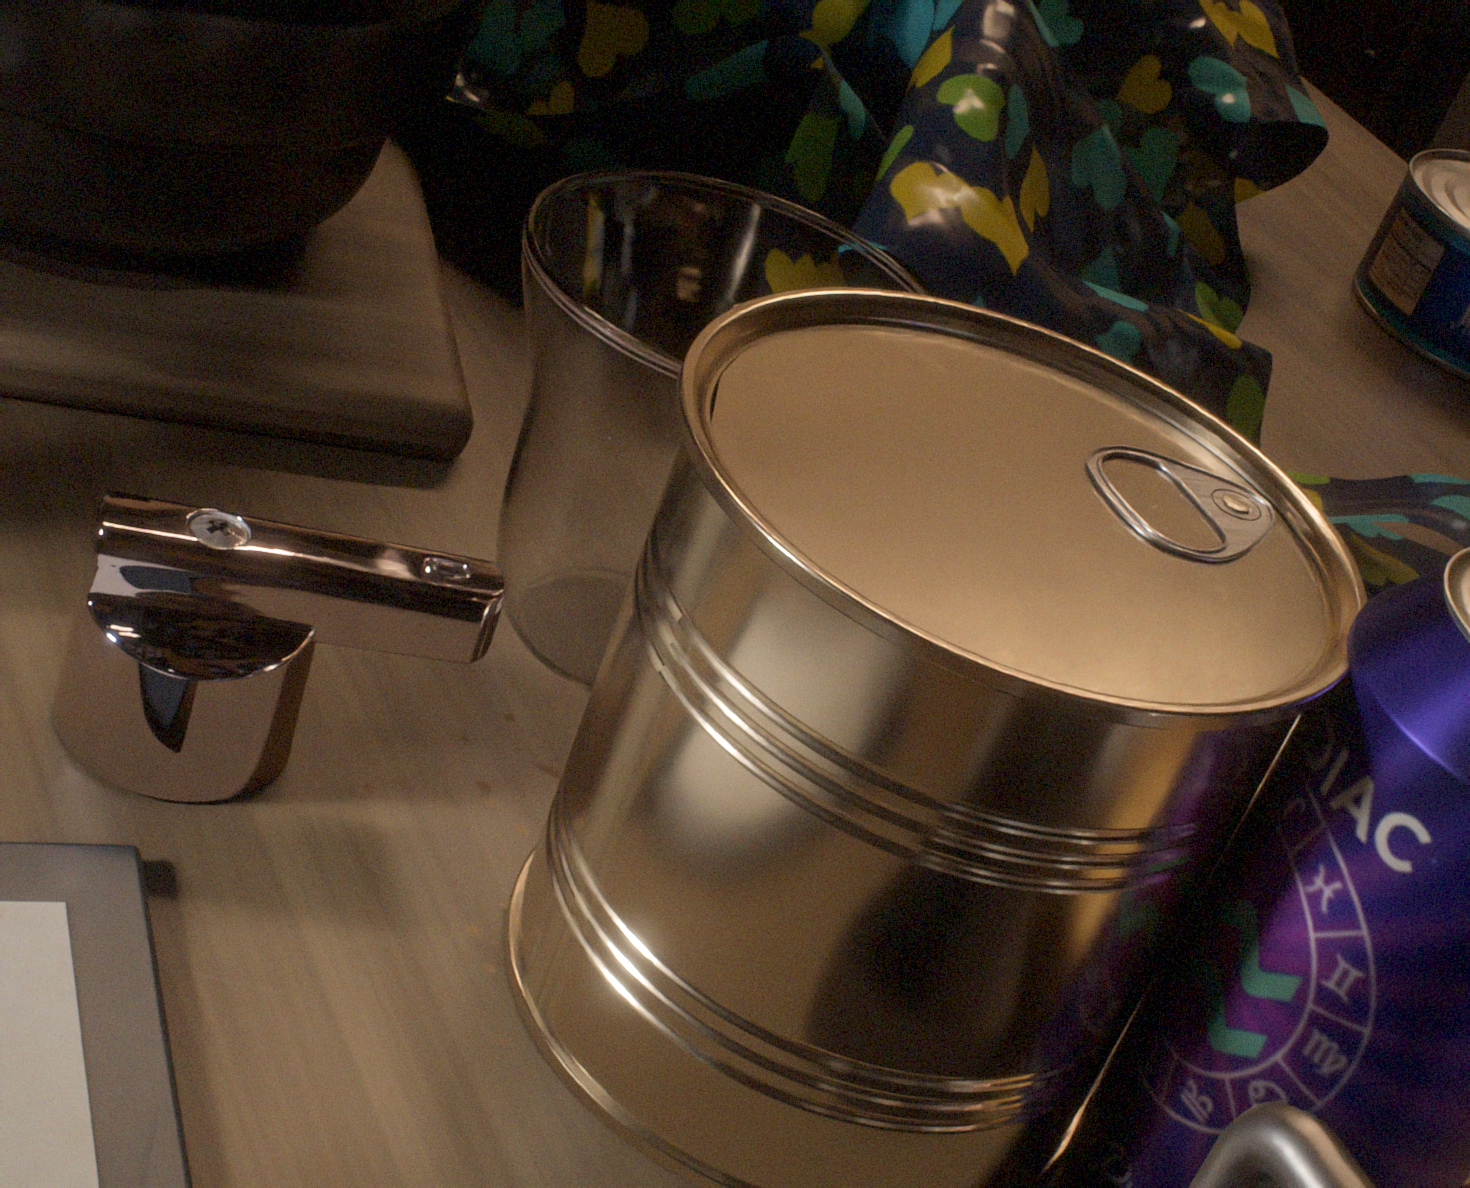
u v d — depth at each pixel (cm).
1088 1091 38.6
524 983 38.4
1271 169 75.4
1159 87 69.7
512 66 65.1
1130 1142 37.4
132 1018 35.2
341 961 38.0
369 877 39.7
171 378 47.9
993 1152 36.8
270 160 48.1
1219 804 33.8
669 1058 35.9
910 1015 34.3
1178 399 39.1
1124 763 32.1
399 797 41.6
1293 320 71.4
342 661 44.1
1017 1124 36.6
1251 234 76.1
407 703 43.7
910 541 33.4
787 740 32.8
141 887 37.4
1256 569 36.0
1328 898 33.7
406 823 41.1
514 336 56.0
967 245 54.4
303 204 49.8
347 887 39.4
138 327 48.5
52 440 46.9
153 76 44.7
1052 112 60.4
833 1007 34.4
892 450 35.4
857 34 63.9
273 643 39.2
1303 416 66.1
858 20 63.7
